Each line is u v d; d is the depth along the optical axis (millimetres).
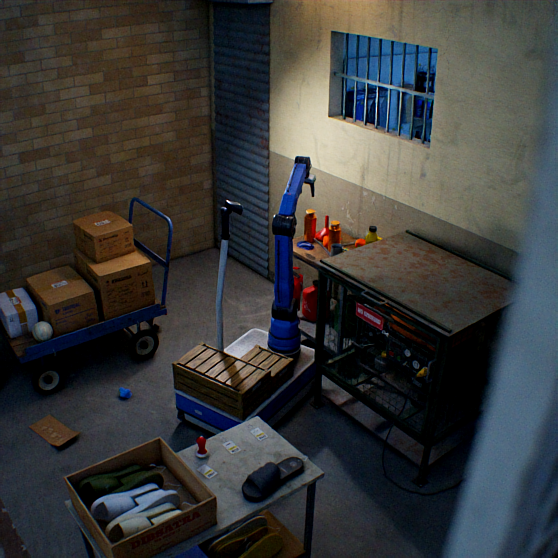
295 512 3266
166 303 5177
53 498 3287
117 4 4588
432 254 3698
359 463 3595
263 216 5293
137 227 5514
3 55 4216
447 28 3330
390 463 3591
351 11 3859
